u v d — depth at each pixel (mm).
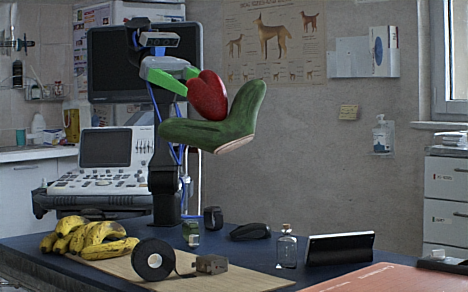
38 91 4002
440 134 2614
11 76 3858
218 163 4228
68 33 4195
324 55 3527
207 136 1375
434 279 1275
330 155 3582
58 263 1519
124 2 3887
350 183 3507
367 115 3379
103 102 3118
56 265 1503
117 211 2690
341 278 1308
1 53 3903
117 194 2616
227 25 4030
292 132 3757
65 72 4213
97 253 1518
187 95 1414
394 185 3309
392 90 3252
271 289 1295
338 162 3548
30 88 4022
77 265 1501
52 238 1635
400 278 1293
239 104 1403
